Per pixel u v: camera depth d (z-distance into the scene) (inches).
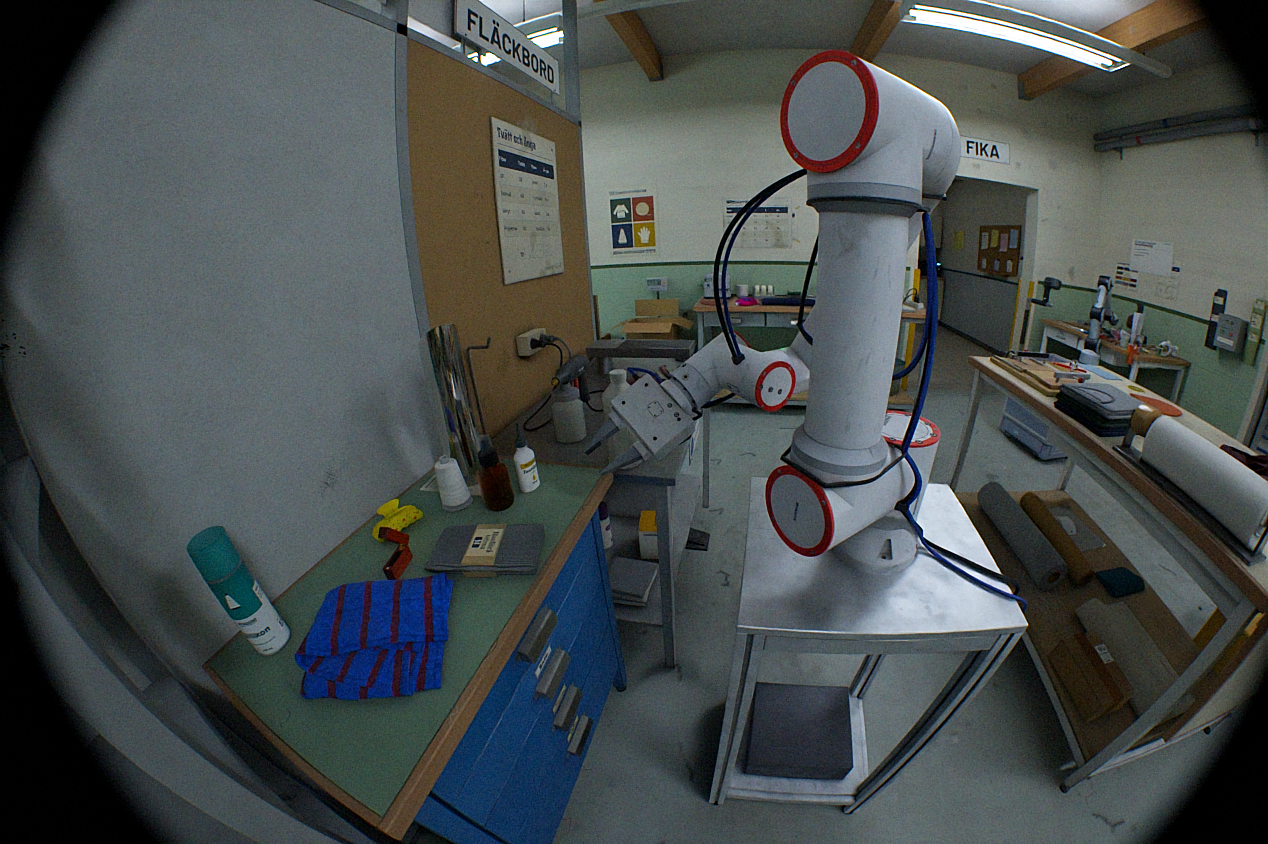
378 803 9.42
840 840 24.96
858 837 24.77
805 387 25.14
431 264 35.08
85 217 7.10
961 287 221.91
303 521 22.35
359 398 27.96
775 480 18.91
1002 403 124.06
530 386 55.52
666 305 141.67
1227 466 13.62
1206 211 46.29
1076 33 40.32
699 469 100.66
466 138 36.96
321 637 15.58
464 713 14.61
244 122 14.78
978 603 16.78
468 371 42.08
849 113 10.70
